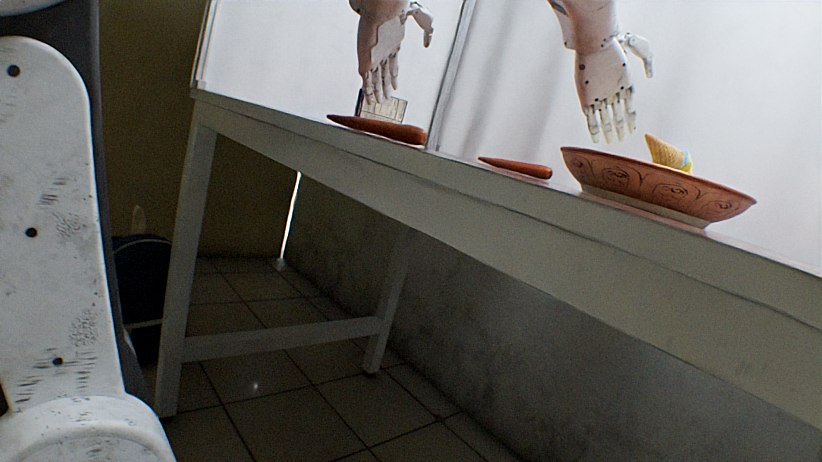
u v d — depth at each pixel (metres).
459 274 1.451
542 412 1.197
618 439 1.032
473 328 1.396
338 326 1.289
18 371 0.258
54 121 0.233
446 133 1.320
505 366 1.299
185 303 0.941
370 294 1.799
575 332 1.142
